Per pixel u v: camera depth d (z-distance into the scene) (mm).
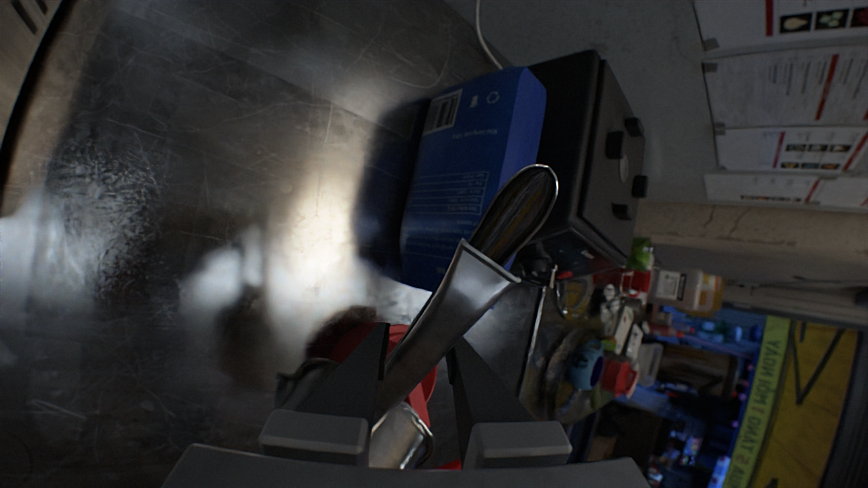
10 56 105
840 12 219
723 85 423
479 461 75
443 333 114
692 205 979
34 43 124
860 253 611
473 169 311
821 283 1556
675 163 744
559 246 376
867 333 1671
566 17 400
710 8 303
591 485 63
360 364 110
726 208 900
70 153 167
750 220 843
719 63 383
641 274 962
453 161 332
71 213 173
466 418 96
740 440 3252
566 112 346
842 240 647
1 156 132
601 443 3163
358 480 59
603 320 921
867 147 389
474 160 313
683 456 2648
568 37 440
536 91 326
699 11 314
